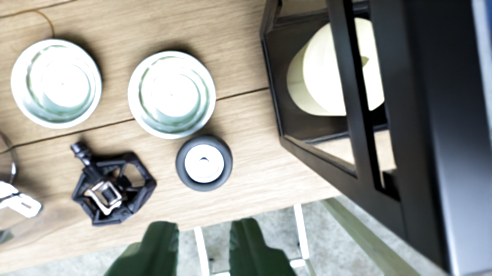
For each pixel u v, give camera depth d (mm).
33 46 248
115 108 276
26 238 283
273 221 1160
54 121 257
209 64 275
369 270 1183
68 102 266
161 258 67
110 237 285
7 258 284
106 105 276
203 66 252
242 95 277
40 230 283
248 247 74
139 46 272
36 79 262
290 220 1161
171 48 273
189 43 273
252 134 280
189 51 273
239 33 273
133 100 254
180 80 267
